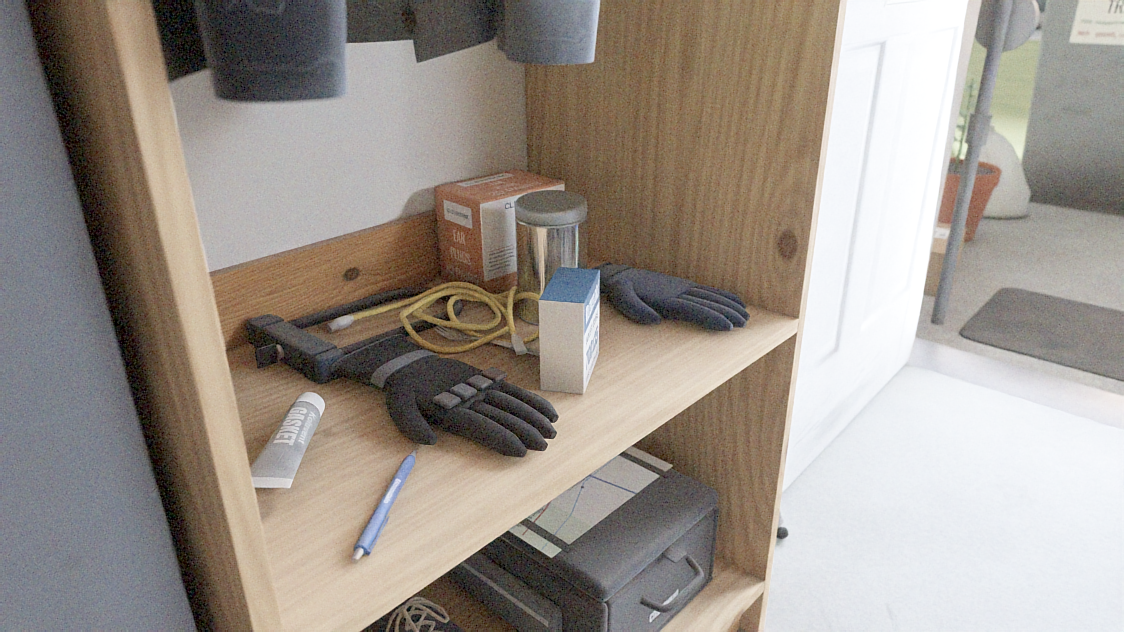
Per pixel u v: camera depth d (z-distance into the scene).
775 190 0.900
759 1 0.843
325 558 0.562
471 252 0.986
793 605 1.204
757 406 1.014
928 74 1.454
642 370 0.817
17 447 0.373
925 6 1.338
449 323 0.882
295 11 0.330
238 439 0.414
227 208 0.848
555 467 0.661
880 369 1.736
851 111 1.214
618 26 0.977
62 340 0.375
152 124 0.340
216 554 0.458
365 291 0.988
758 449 1.035
